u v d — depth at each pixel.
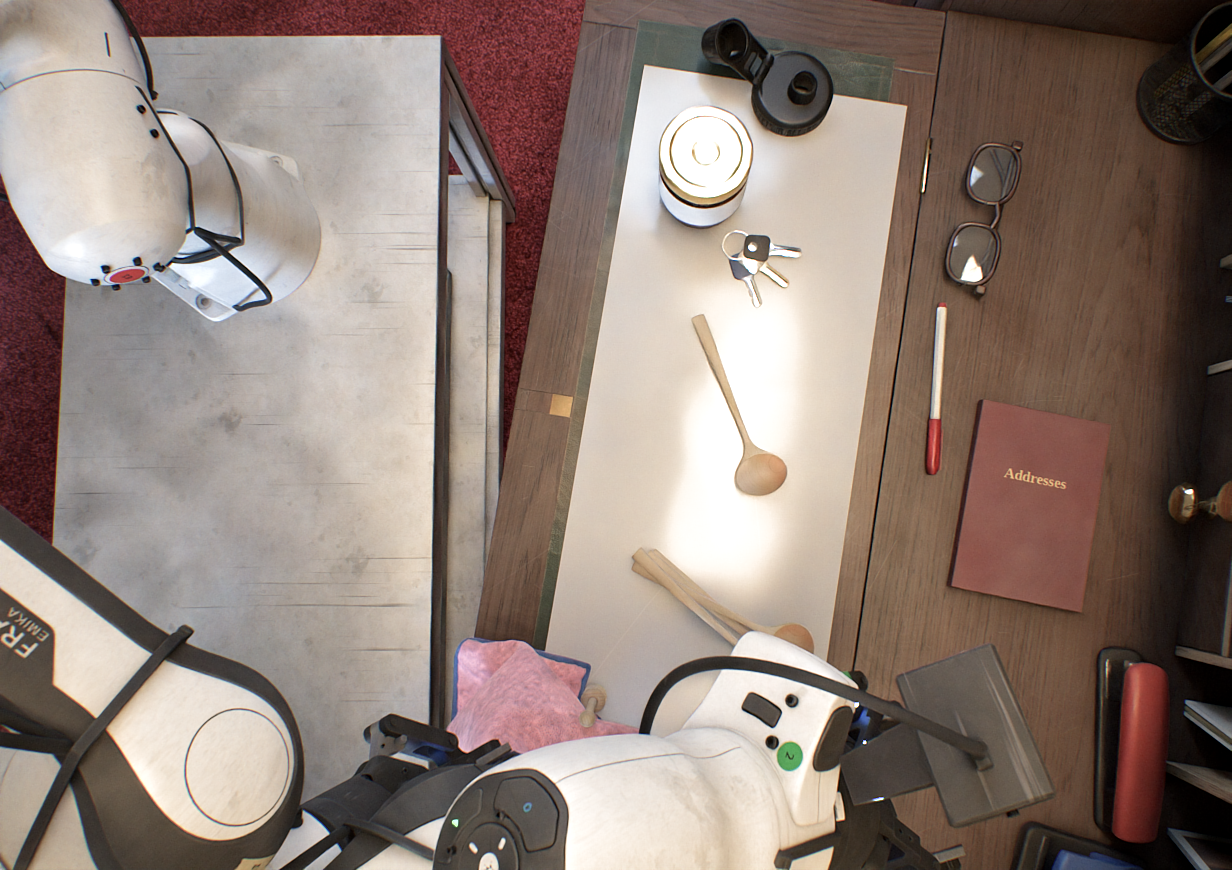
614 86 0.916
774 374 0.889
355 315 1.069
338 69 1.093
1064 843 0.837
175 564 1.048
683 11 0.921
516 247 1.659
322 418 1.059
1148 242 0.897
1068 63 0.913
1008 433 0.870
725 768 0.459
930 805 0.857
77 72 0.701
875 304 0.894
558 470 0.886
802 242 0.900
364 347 1.065
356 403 1.060
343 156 1.084
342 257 1.074
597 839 0.384
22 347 1.654
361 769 0.654
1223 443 0.842
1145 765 0.804
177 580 1.046
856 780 0.476
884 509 0.879
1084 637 0.868
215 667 0.460
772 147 0.908
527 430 0.889
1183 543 0.874
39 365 1.651
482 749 0.718
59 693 0.409
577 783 0.397
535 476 0.886
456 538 1.470
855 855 0.518
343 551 1.047
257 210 0.951
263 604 1.043
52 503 1.631
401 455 1.055
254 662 1.038
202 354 1.067
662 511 0.880
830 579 0.873
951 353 0.891
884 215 0.901
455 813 0.410
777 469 0.875
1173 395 0.885
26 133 0.688
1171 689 0.863
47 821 0.423
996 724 0.438
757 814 0.451
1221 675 0.863
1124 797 0.809
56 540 1.051
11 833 0.453
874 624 0.871
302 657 1.038
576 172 0.909
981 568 0.860
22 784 0.454
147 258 0.727
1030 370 0.888
